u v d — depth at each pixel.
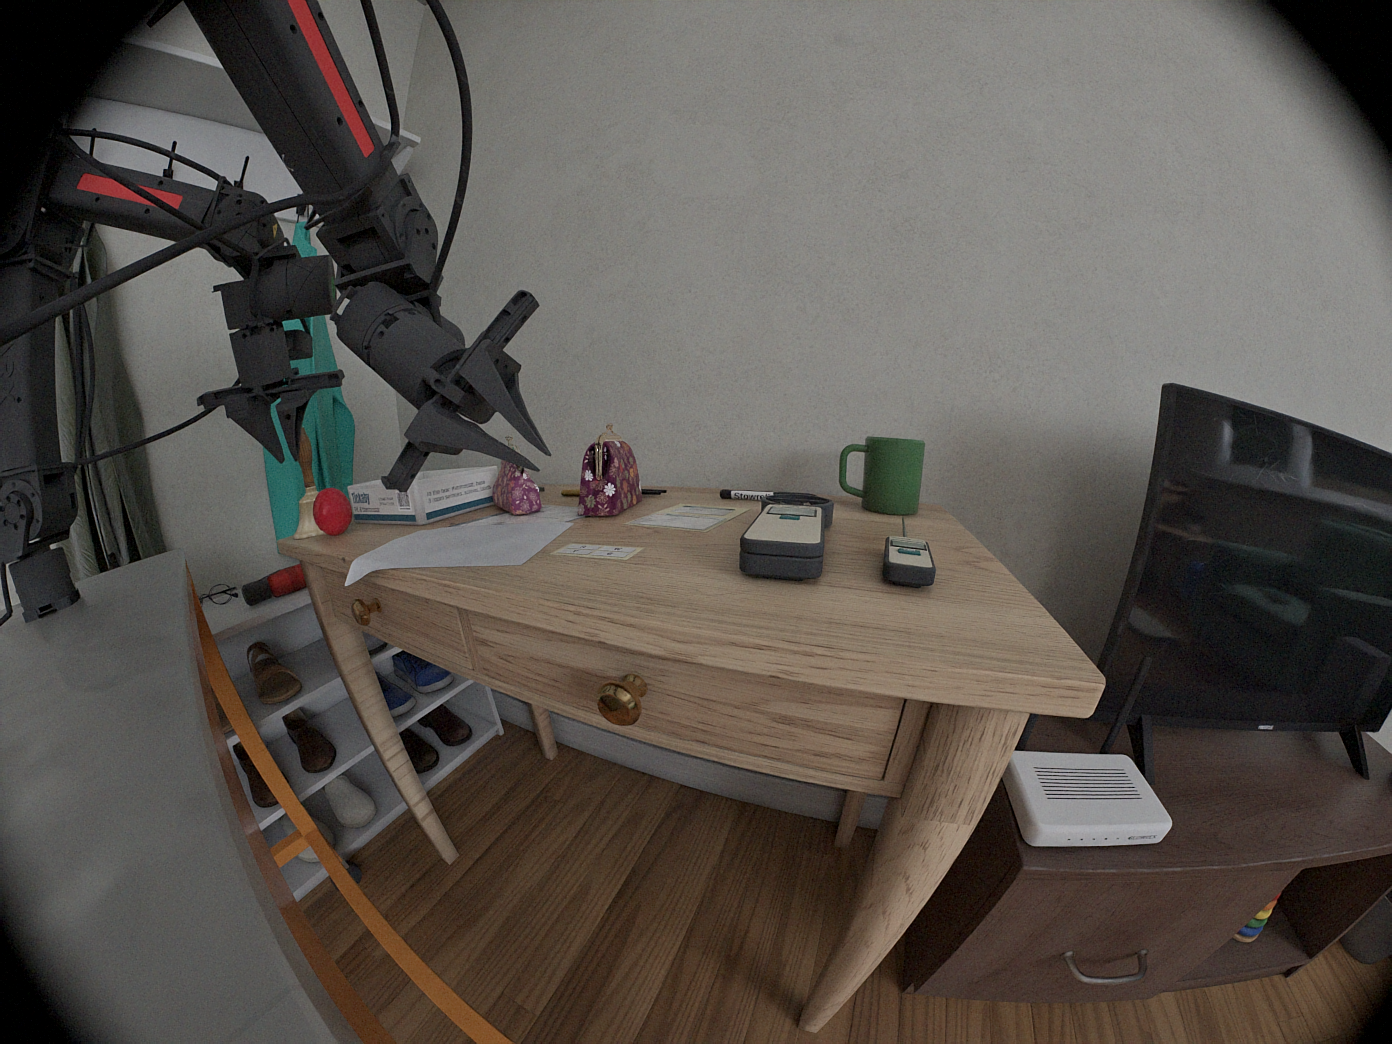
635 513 0.488
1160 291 0.350
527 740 1.122
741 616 0.217
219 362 0.490
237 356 0.226
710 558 0.315
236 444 0.571
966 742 0.196
